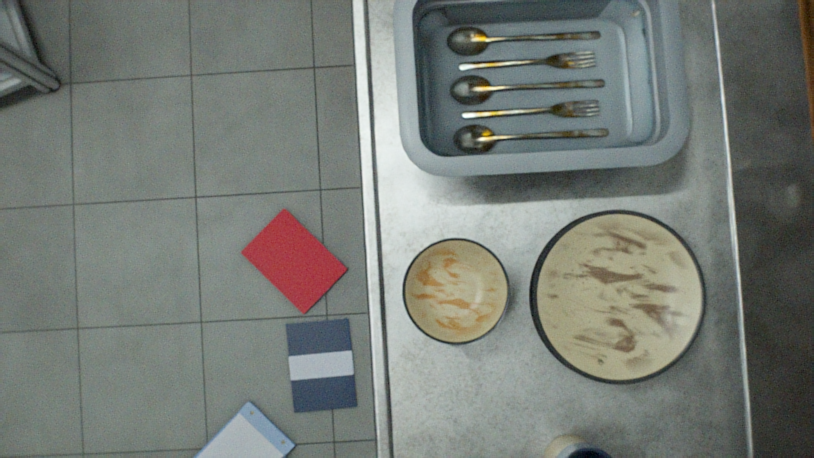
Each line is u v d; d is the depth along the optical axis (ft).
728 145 3.666
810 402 3.584
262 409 6.531
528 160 3.401
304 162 6.673
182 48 6.740
